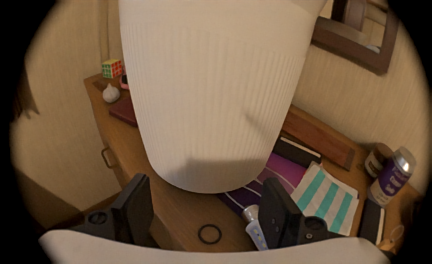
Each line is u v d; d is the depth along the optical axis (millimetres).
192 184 270
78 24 480
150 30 140
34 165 563
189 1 117
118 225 65
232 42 141
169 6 121
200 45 142
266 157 293
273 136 258
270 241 85
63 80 554
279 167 343
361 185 318
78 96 646
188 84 167
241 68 158
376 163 323
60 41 458
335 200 282
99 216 63
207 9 121
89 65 619
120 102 444
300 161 342
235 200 280
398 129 331
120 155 325
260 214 108
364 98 388
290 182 316
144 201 93
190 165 241
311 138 414
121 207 67
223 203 277
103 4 504
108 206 1054
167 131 213
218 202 277
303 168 345
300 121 466
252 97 183
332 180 320
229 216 260
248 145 230
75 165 773
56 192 718
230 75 161
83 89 651
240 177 275
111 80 585
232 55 148
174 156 237
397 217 241
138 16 135
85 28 514
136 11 133
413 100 272
